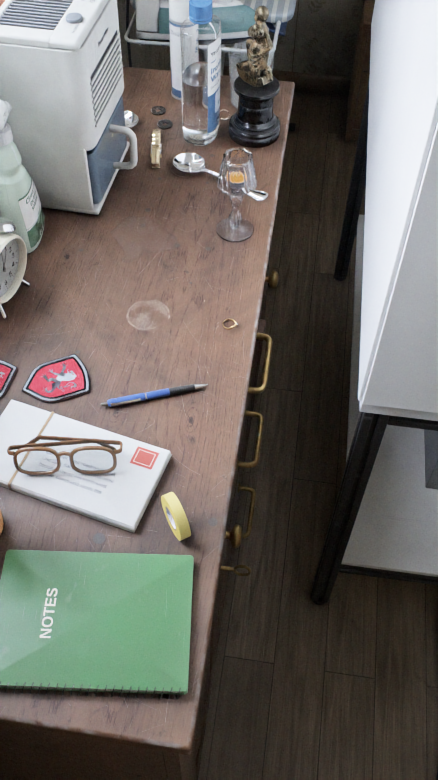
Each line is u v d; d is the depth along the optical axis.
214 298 1.124
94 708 0.777
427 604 1.742
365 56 2.530
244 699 1.613
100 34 1.075
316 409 2.069
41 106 1.084
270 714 1.595
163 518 0.907
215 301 1.120
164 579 0.849
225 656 1.667
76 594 0.837
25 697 0.782
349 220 2.188
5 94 1.080
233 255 1.179
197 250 1.185
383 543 1.580
